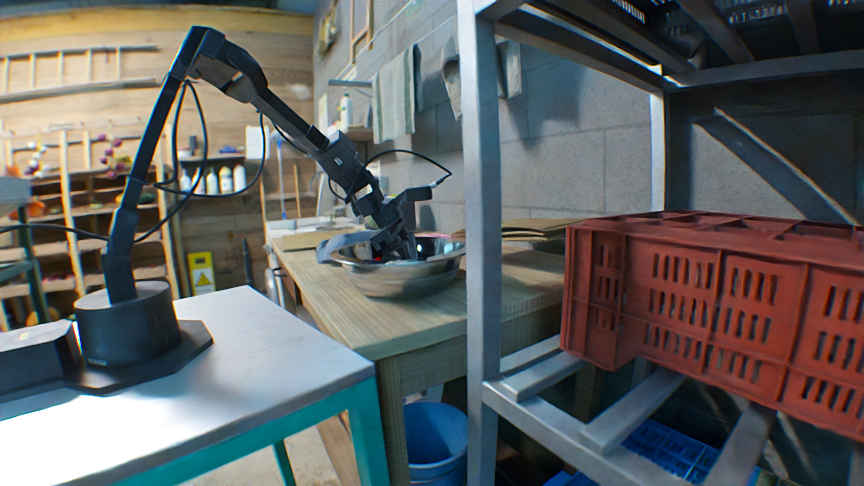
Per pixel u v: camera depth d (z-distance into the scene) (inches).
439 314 20.31
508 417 13.86
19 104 69.46
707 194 21.98
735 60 16.59
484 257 14.40
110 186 91.73
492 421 16.17
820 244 8.59
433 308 21.36
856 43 11.37
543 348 18.16
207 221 110.94
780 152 17.02
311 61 122.95
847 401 13.58
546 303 23.36
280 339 16.63
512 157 39.97
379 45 68.52
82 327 11.27
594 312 14.93
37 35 68.19
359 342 16.75
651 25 20.51
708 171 21.66
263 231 123.03
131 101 91.36
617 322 13.55
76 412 8.85
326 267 33.45
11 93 65.29
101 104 85.86
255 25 109.26
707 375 10.23
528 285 25.24
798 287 7.50
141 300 12.74
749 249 8.66
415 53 46.97
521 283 25.84
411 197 24.15
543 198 36.72
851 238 9.74
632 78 19.95
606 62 17.71
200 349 14.61
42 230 79.79
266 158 120.04
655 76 21.21
